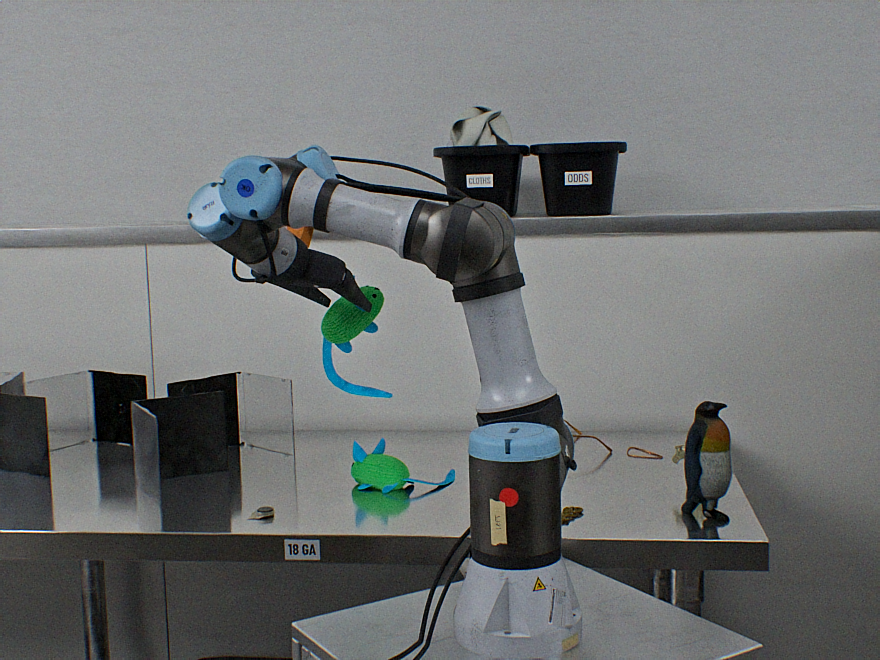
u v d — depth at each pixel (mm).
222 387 1884
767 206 2213
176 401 1694
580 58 2223
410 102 2276
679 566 1355
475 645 1077
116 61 2342
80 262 2037
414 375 1985
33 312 2061
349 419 2010
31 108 2377
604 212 1966
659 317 1919
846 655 1950
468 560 1183
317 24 2280
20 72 2371
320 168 1211
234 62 2311
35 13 2351
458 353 1971
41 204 2401
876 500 1911
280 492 1606
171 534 1432
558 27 2221
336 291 1405
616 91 2222
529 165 2261
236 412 1908
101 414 1966
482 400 1203
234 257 1404
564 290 1934
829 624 1947
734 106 2198
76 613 2123
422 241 1090
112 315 2042
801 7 2160
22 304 2061
